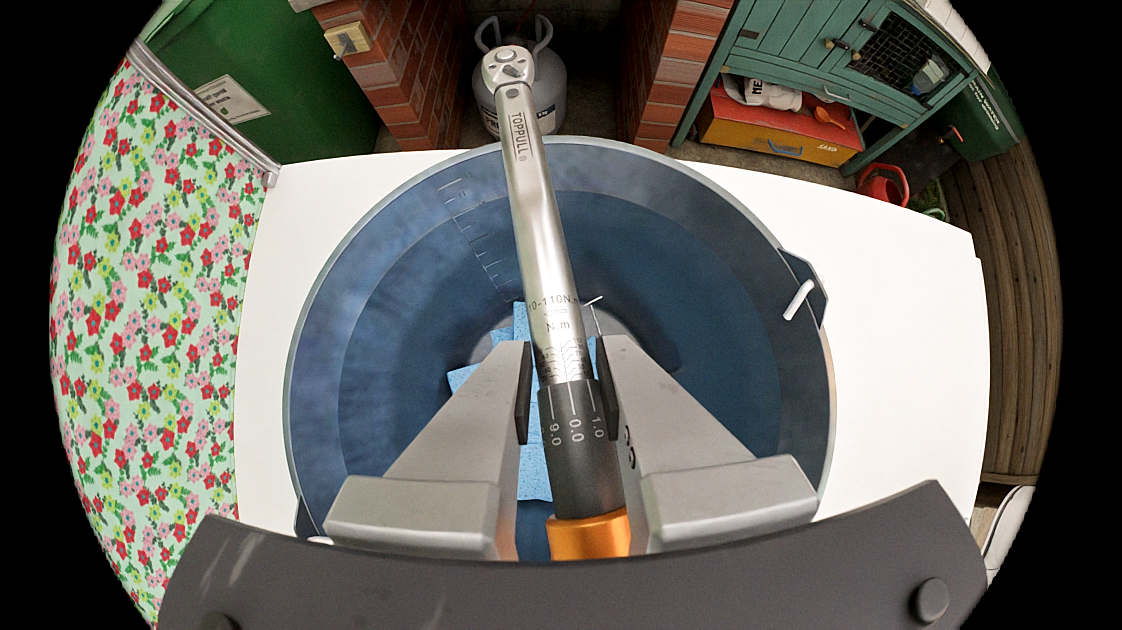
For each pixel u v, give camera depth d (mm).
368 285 218
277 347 421
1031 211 581
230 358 408
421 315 289
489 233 265
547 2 1068
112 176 173
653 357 401
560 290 105
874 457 396
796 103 983
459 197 219
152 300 268
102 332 190
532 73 147
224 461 379
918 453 394
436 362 344
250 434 405
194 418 333
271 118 752
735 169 451
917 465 391
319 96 839
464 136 1267
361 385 238
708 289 257
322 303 194
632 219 248
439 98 992
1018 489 188
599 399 97
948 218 1229
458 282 302
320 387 201
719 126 1100
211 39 408
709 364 296
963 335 417
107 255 190
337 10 475
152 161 232
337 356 213
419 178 196
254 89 619
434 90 941
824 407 181
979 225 1014
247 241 429
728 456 55
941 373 410
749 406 245
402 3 635
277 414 409
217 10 358
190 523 290
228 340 404
